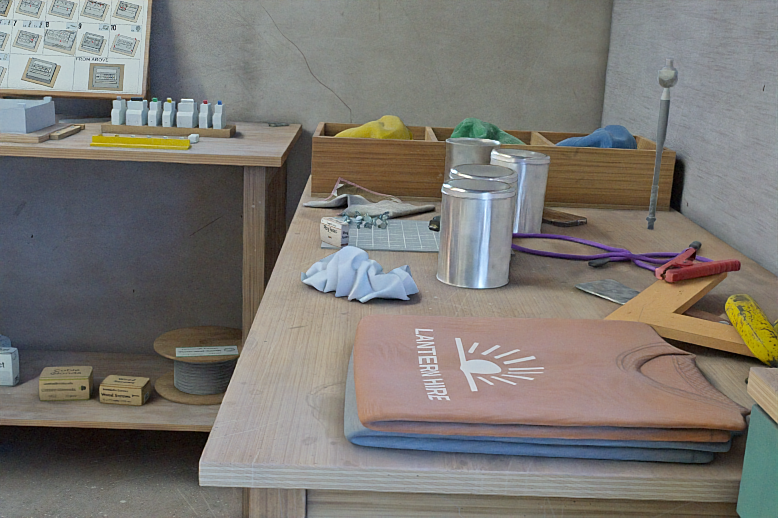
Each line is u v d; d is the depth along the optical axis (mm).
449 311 1174
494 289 1279
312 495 821
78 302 2648
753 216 1529
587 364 917
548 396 829
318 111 2524
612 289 1285
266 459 768
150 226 2596
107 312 2656
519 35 2483
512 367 912
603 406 817
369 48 2485
